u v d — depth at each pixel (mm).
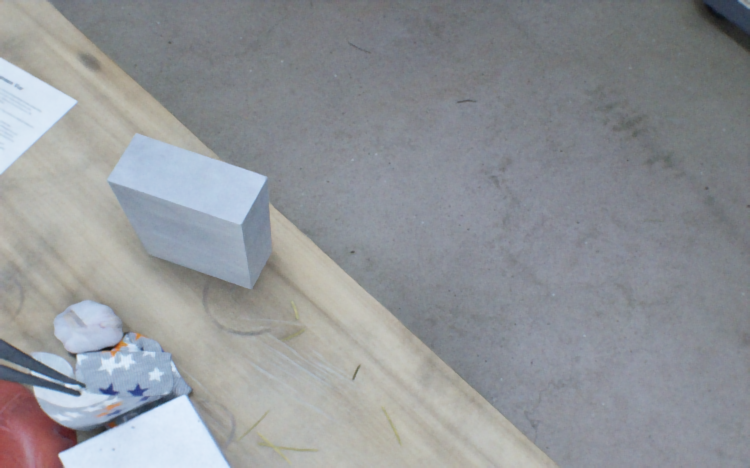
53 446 800
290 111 1940
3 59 978
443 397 871
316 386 866
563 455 1698
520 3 2095
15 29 994
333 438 848
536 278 1833
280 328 885
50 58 983
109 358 838
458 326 1781
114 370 838
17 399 836
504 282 1824
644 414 1740
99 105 965
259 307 892
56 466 802
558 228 1880
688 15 2118
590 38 2072
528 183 1915
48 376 650
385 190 1884
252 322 885
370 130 1936
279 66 1981
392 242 1840
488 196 1896
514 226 1874
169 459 757
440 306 1794
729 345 1808
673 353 1793
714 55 2079
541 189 1912
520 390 1740
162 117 965
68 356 859
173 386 831
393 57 2012
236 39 2000
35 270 889
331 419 855
